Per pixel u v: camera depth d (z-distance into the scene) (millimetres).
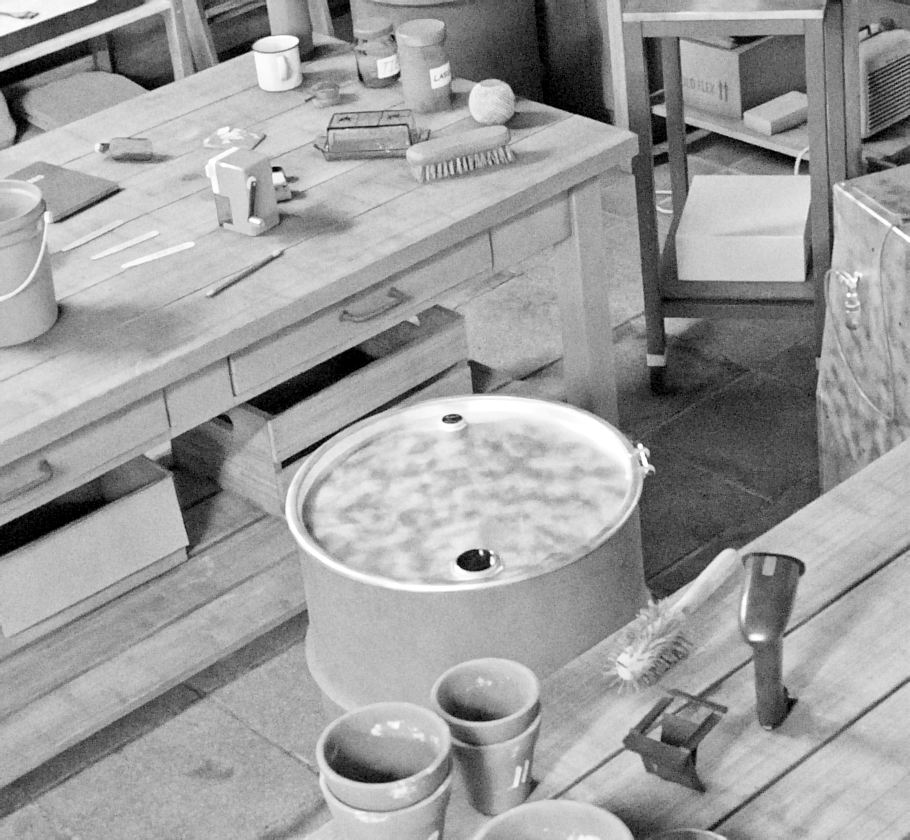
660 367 4547
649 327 4514
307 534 2890
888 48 5135
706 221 4541
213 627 3586
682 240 4497
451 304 5032
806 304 4423
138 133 4005
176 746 3712
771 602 2272
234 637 3556
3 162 3946
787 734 2332
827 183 4283
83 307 3399
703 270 4517
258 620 3591
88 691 3468
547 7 5705
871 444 3540
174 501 3700
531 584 2775
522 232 3735
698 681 2427
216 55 6121
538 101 5616
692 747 2226
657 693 2416
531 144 3776
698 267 4517
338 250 3486
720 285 4503
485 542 2863
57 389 3175
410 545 2874
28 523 3852
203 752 3690
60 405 3132
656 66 5637
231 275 3446
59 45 5608
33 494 3188
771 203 4584
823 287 4385
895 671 2407
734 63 5325
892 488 2725
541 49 5784
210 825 3524
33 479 3181
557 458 3027
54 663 3543
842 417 3619
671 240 4708
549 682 2453
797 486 4219
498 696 2293
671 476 4296
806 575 2582
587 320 3888
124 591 3699
